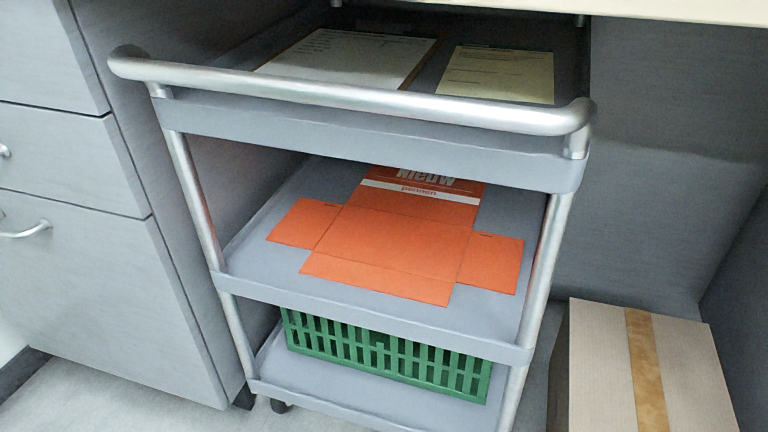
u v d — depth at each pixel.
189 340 0.802
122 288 0.769
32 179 0.666
